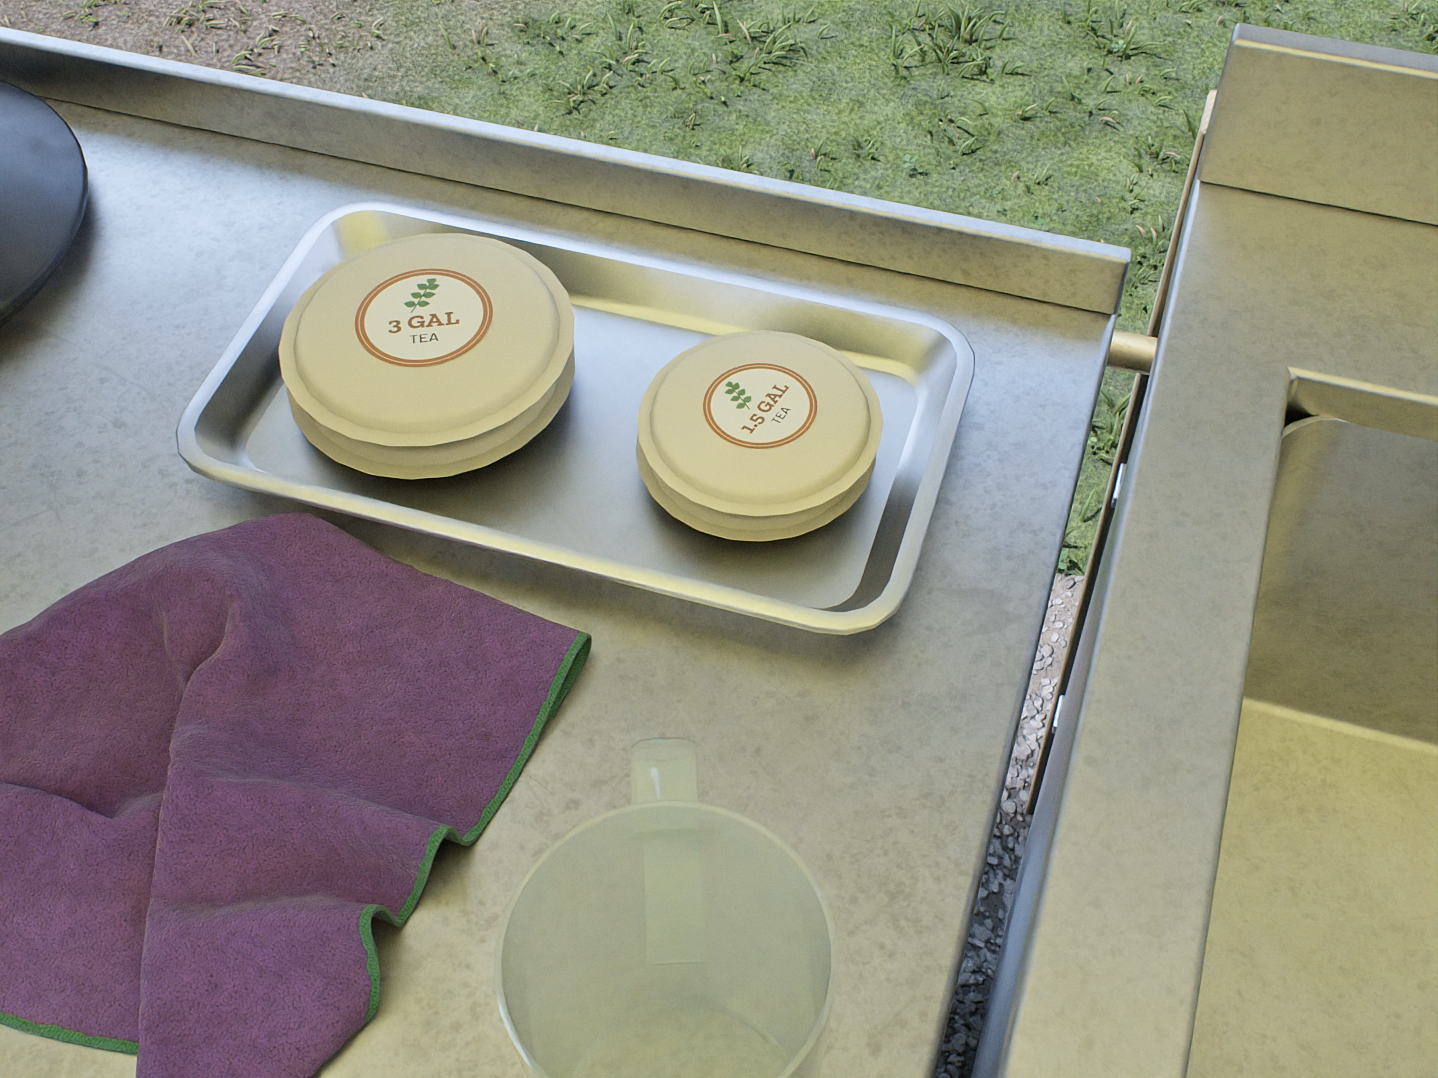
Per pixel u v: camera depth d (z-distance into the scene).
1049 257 0.863
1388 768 0.870
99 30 2.338
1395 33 2.282
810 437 0.777
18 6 2.376
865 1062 0.641
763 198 0.892
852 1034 0.648
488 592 0.779
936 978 0.661
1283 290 0.750
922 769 0.718
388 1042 0.649
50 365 0.873
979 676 0.746
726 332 0.875
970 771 0.717
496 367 0.797
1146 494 0.680
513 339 0.808
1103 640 0.638
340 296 0.828
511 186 0.943
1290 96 0.744
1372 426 0.730
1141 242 2.040
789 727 0.732
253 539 0.774
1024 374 0.857
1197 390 0.714
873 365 0.859
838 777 0.716
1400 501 0.757
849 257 0.905
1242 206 0.784
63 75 0.987
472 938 0.675
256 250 0.924
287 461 0.828
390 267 0.839
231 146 0.978
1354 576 0.802
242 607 0.734
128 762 0.720
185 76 0.957
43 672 0.746
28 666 0.745
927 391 0.844
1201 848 0.584
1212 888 0.576
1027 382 0.854
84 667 0.750
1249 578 0.654
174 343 0.881
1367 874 0.834
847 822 0.703
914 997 0.656
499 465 0.824
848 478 0.773
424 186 0.954
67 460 0.833
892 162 2.138
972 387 0.852
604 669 0.752
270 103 0.952
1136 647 0.635
